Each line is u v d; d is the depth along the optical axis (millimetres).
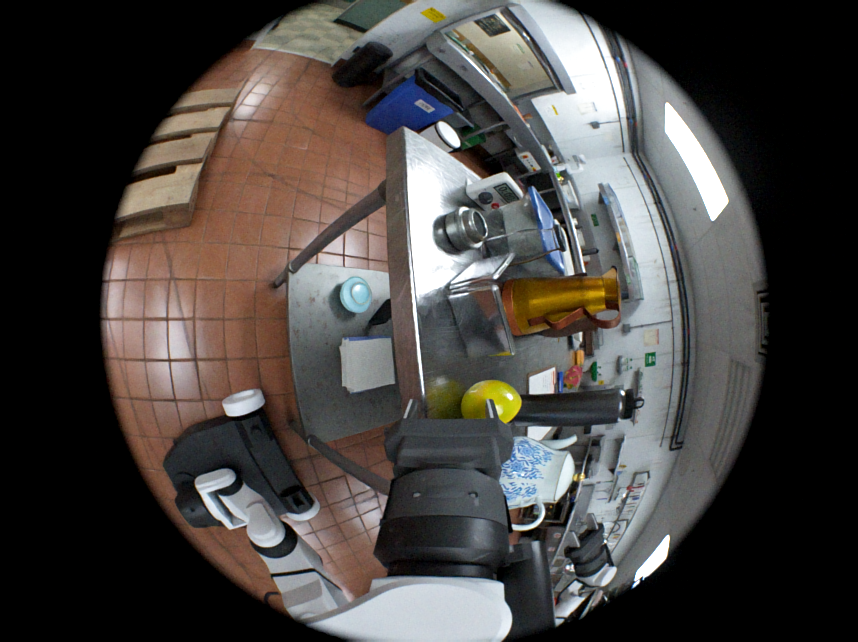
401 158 320
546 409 433
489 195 426
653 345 2281
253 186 809
